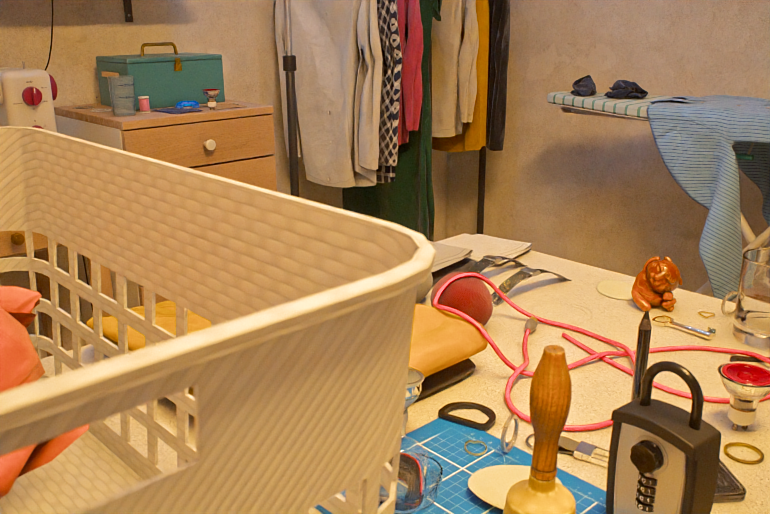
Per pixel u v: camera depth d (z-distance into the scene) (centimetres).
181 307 52.4
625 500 53.7
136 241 56.1
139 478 61.0
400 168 270.3
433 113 277.7
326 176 256.7
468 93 265.2
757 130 190.2
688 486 49.2
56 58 218.1
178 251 51.7
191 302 51.3
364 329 29.9
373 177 245.7
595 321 92.4
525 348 83.8
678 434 48.9
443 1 262.1
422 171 261.5
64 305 236.0
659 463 50.2
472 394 75.0
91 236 61.8
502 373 79.3
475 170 333.7
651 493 51.4
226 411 26.2
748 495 59.2
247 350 26.0
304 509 30.8
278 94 273.5
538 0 292.4
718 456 50.1
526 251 119.4
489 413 70.5
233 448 27.0
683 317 93.5
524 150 312.5
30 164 68.8
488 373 79.3
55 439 46.1
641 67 268.4
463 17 260.9
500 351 76.8
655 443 50.6
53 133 65.2
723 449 65.4
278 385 27.6
